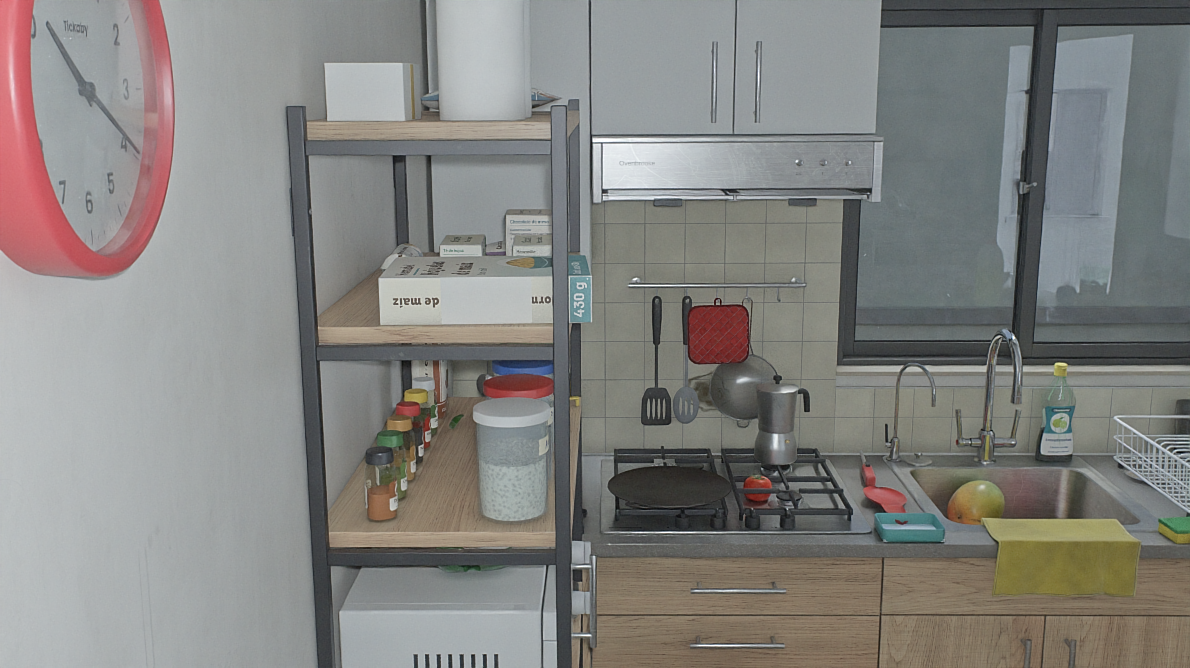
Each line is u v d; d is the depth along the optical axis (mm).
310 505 1555
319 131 1474
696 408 2981
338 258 1738
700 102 2551
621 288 2973
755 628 2546
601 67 2537
